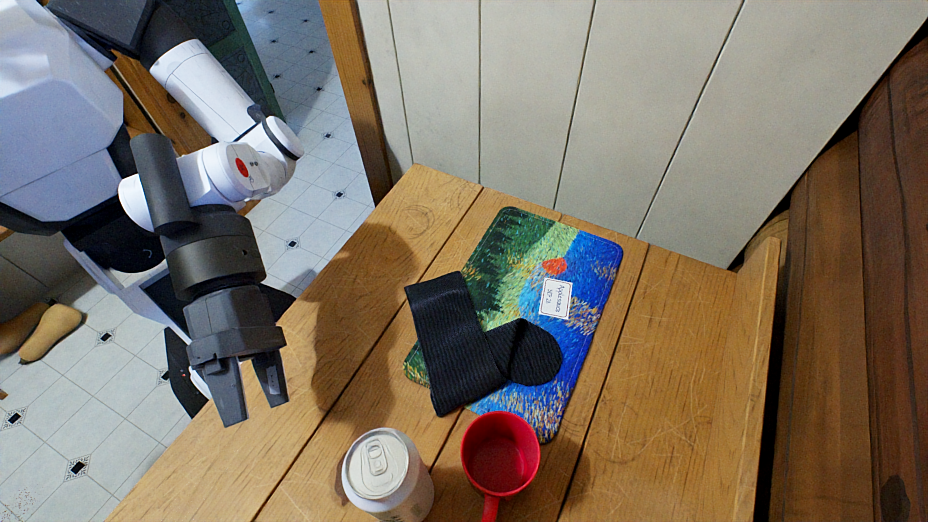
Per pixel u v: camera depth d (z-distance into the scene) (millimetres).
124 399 1469
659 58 628
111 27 586
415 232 716
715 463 466
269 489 488
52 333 1561
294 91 2584
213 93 660
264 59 2818
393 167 1119
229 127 681
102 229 750
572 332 597
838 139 614
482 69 781
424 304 617
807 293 510
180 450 515
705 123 665
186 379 1331
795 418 430
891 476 289
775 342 581
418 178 794
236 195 467
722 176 715
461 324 602
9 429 1415
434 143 982
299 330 610
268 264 1806
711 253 842
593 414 545
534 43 700
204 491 488
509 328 581
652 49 624
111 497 1289
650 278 652
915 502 265
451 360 563
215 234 433
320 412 540
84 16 574
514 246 690
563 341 589
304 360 583
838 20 507
